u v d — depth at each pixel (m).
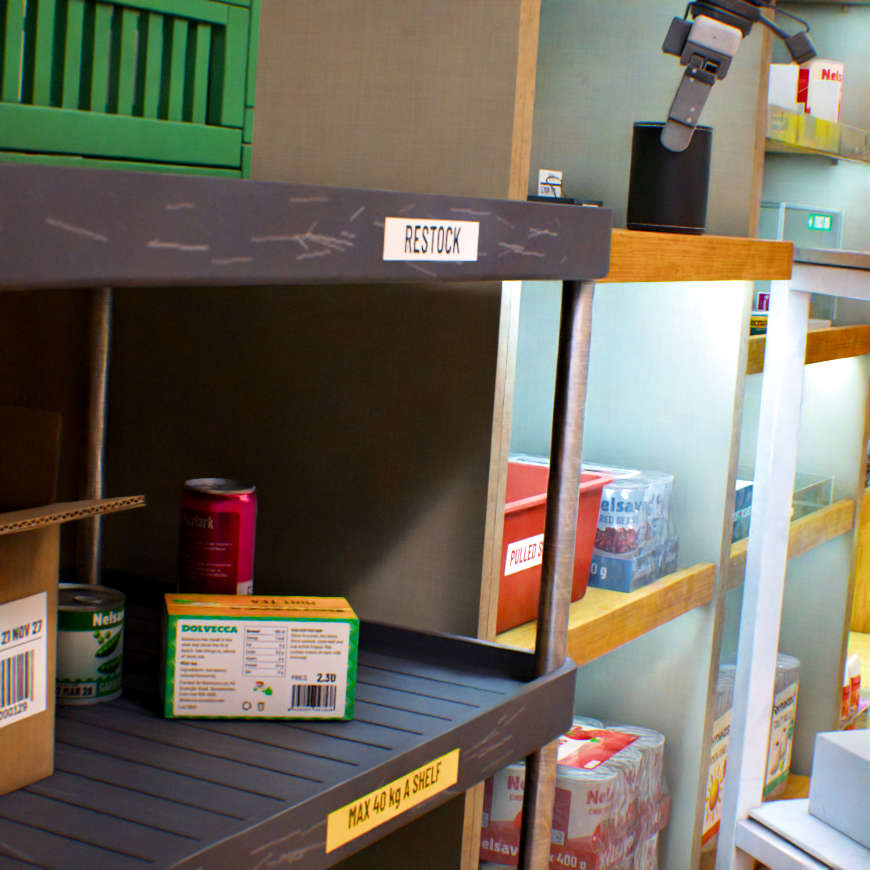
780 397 2.061
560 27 2.093
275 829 0.996
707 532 2.057
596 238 1.306
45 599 1.072
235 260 0.897
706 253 1.718
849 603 2.647
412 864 1.536
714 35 1.734
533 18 1.447
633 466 2.094
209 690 1.242
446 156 1.467
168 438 1.621
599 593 1.907
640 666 2.109
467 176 1.460
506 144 1.441
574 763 1.938
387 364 1.508
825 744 2.091
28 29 0.822
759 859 2.072
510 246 1.178
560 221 1.246
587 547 1.847
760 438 2.091
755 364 2.099
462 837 1.511
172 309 1.608
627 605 1.809
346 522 1.539
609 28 2.064
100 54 0.865
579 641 1.704
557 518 1.358
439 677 1.405
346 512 1.539
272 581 1.580
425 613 1.510
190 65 0.939
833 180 2.593
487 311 1.461
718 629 2.079
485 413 1.469
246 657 1.244
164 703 1.237
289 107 1.534
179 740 1.195
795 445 2.078
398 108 1.484
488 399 1.467
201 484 1.357
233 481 1.379
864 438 2.607
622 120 2.066
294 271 0.947
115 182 0.804
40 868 0.948
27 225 0.754
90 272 0.795
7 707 1.049
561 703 1.352
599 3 2.068
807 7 2.589
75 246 0.784
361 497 1.530
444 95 1.463
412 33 1.473
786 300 2.046
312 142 1.526
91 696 1.264
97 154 0.868
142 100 0.902
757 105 1.989
